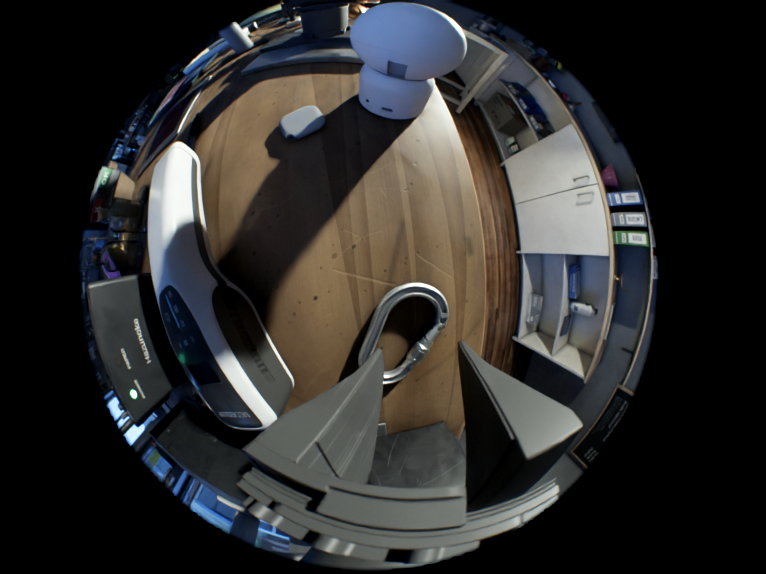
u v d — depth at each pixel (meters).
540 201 0.752
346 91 0.101
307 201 0.113
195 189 0.074
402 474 0.087
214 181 0.103
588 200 0.350
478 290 0.129
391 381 0.122
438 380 0.136
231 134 0.097
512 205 1.090
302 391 0.129
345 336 0.126
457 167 0.117
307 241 0.116
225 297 0.085
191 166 0.067
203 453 0.063
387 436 0.137
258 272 0.116
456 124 0.983
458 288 0.127
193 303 0.062
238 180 0.106
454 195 0.119
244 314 0.096
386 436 0.137
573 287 0.638
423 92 0.075
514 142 0.845
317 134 0.107
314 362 0.127
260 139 0.102
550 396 0.796
